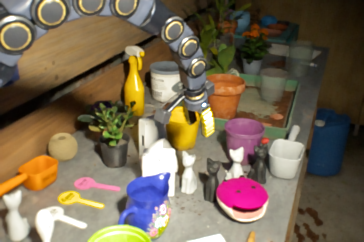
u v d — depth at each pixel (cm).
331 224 239.7
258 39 193.1
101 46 155.2
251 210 102.5
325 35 319.7
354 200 261.4
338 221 242.4
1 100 112.6
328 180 280.8
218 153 132.9
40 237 96.1
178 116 138.5
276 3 322.8
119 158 121.8
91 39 148.2
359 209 253.3
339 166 284.8
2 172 113.4
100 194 111.4
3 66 57.6
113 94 163.9
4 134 111.7
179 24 70.6
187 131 129.8
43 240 87.5
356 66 320.7
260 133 128.0
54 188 113.4
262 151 113.8
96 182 116.4
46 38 125.5
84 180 116.8
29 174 108.8
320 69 213.6
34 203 107.3
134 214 91.0
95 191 112.6
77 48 141.1
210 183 107.6
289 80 182.9
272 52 237.8
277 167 119.1
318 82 195.8
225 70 174.6
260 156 114.0
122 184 115.8
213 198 108.7
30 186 110.9
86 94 145.7
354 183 278.6
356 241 227.8
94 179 117.7
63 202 107.5
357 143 329.8
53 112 129.8
